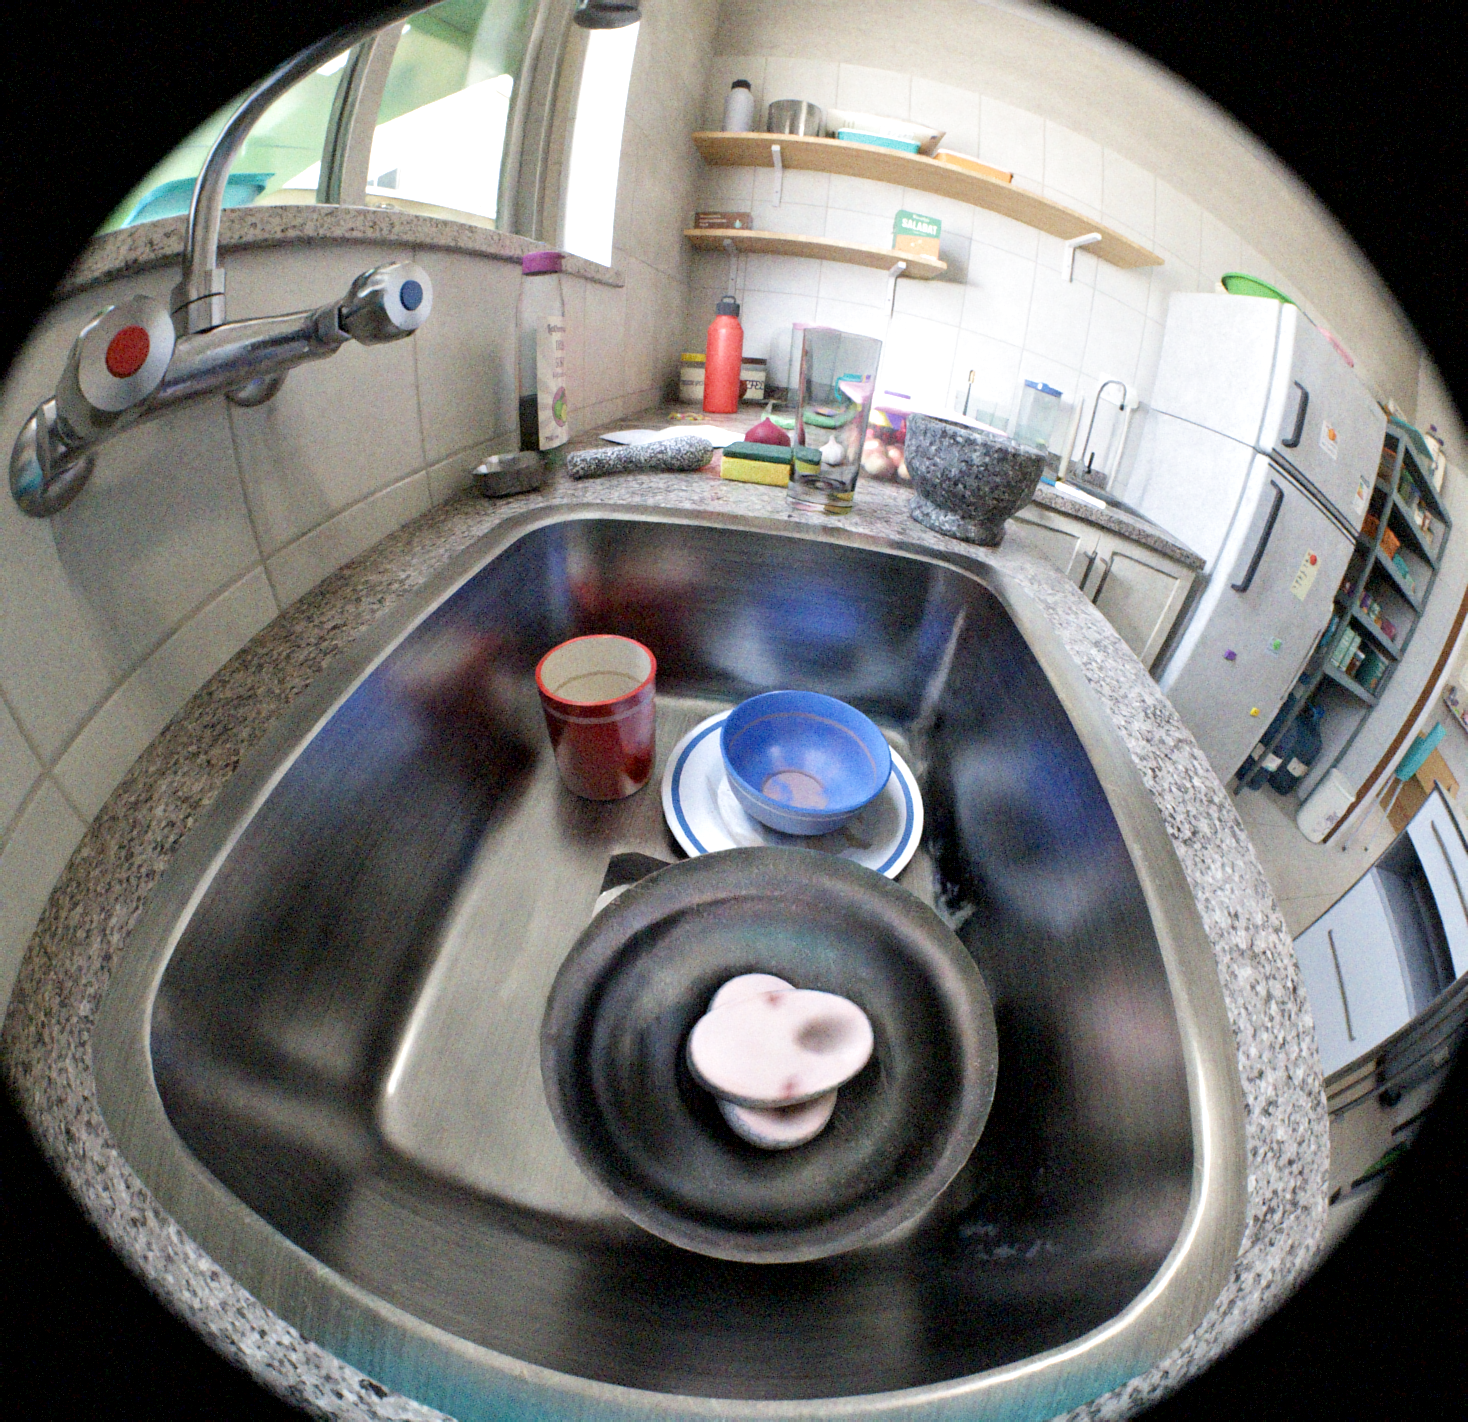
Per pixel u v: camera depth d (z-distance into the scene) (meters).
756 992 0.242
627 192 0.495
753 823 0.359
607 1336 0.059
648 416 0.828
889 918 0.249
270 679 0.196
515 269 0.363
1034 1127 0.147
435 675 0.261
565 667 0.361
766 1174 0.179
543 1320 0.060
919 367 1.081
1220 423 0.640
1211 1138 0.063
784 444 0.524
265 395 0.168
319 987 0.165
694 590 0.393
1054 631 0.283
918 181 0.642
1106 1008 0.139
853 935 0.264
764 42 0.350
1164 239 0.506
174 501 0.136
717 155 0.659
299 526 0.246
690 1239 0.120
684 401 1.082
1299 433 0.407
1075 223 0.544
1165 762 0.197
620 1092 0.202
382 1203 0.099
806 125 0.526
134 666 0.135
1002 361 1.005
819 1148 0.191
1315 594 0.643
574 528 0.364
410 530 0.348
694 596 0.396
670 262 0.813
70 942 0.061
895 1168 0.163
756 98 0.534
